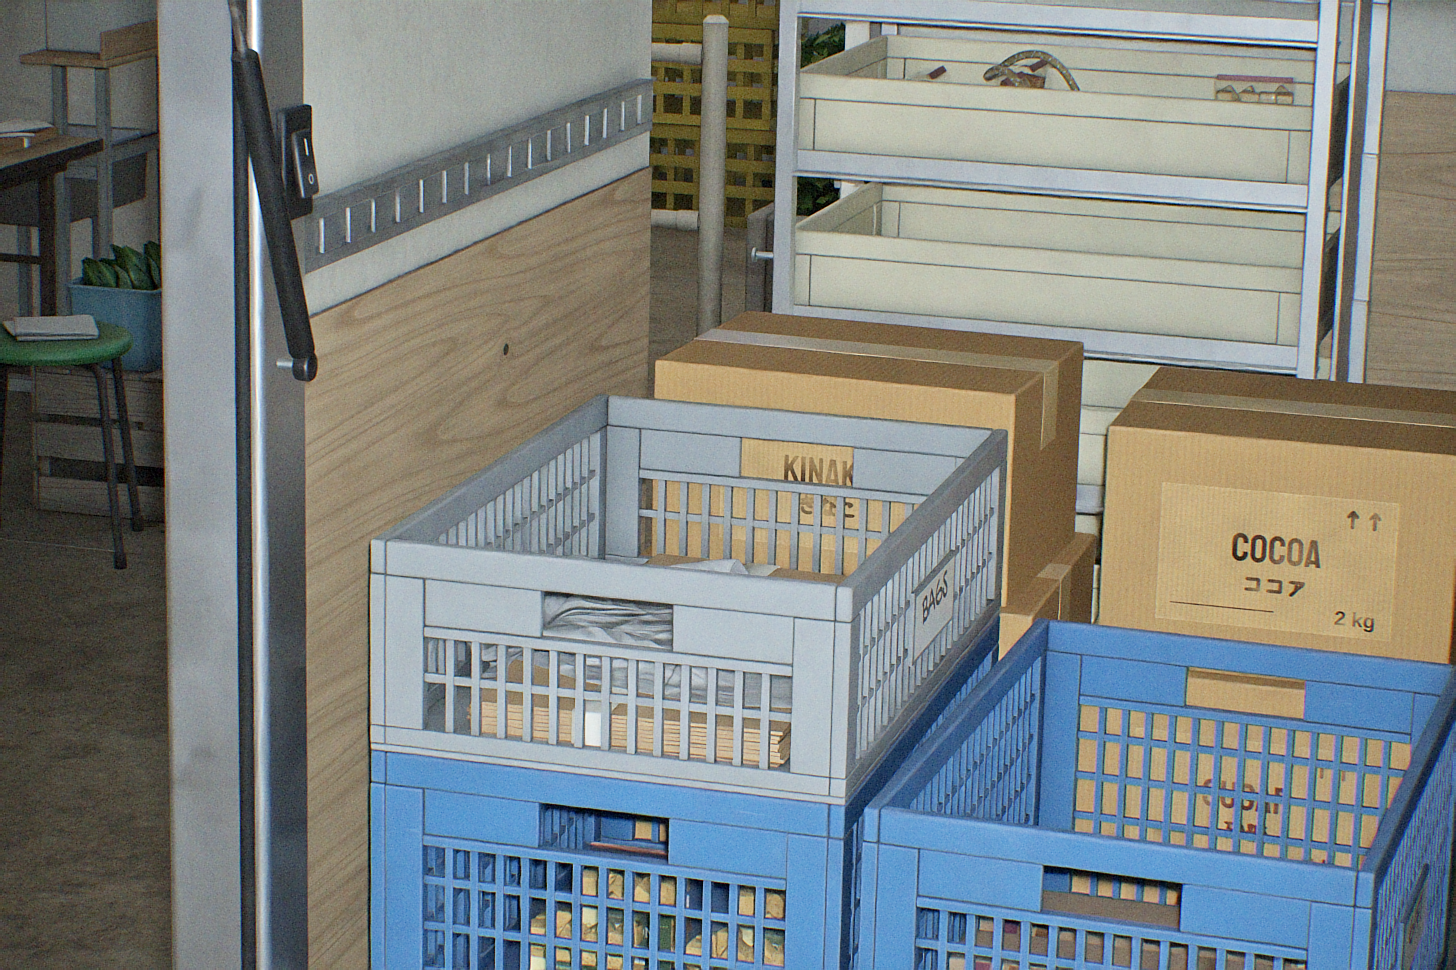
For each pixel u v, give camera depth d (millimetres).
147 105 8534
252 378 2553
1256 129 3685
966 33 4292
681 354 3178
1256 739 3039
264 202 2476
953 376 3115
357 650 2872
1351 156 3812
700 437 3073
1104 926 2509
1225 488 3016
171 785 2651
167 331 2565
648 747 2635
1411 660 2935
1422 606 2992
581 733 2597
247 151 2512
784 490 3060
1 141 7281
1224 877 2472
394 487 2915
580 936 2638
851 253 3844
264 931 2656
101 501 7202
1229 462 3011
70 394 7167
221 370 2559
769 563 3082
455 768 2630
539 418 3235
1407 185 4169
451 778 2632
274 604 2607
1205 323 3748
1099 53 4099
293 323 2533
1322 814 3035
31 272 8347
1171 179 3709
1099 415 3802
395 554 2604
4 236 8713
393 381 2891
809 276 3865
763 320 3335
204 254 2542
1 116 8646
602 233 3354
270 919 2657
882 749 2649
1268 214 4083
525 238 3155
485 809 2633
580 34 3261
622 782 2594
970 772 2820
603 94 3311
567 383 3299
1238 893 2474
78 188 7832
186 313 2557
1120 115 3722
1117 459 3038
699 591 2542
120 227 8623
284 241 2494
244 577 2585
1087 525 4235
